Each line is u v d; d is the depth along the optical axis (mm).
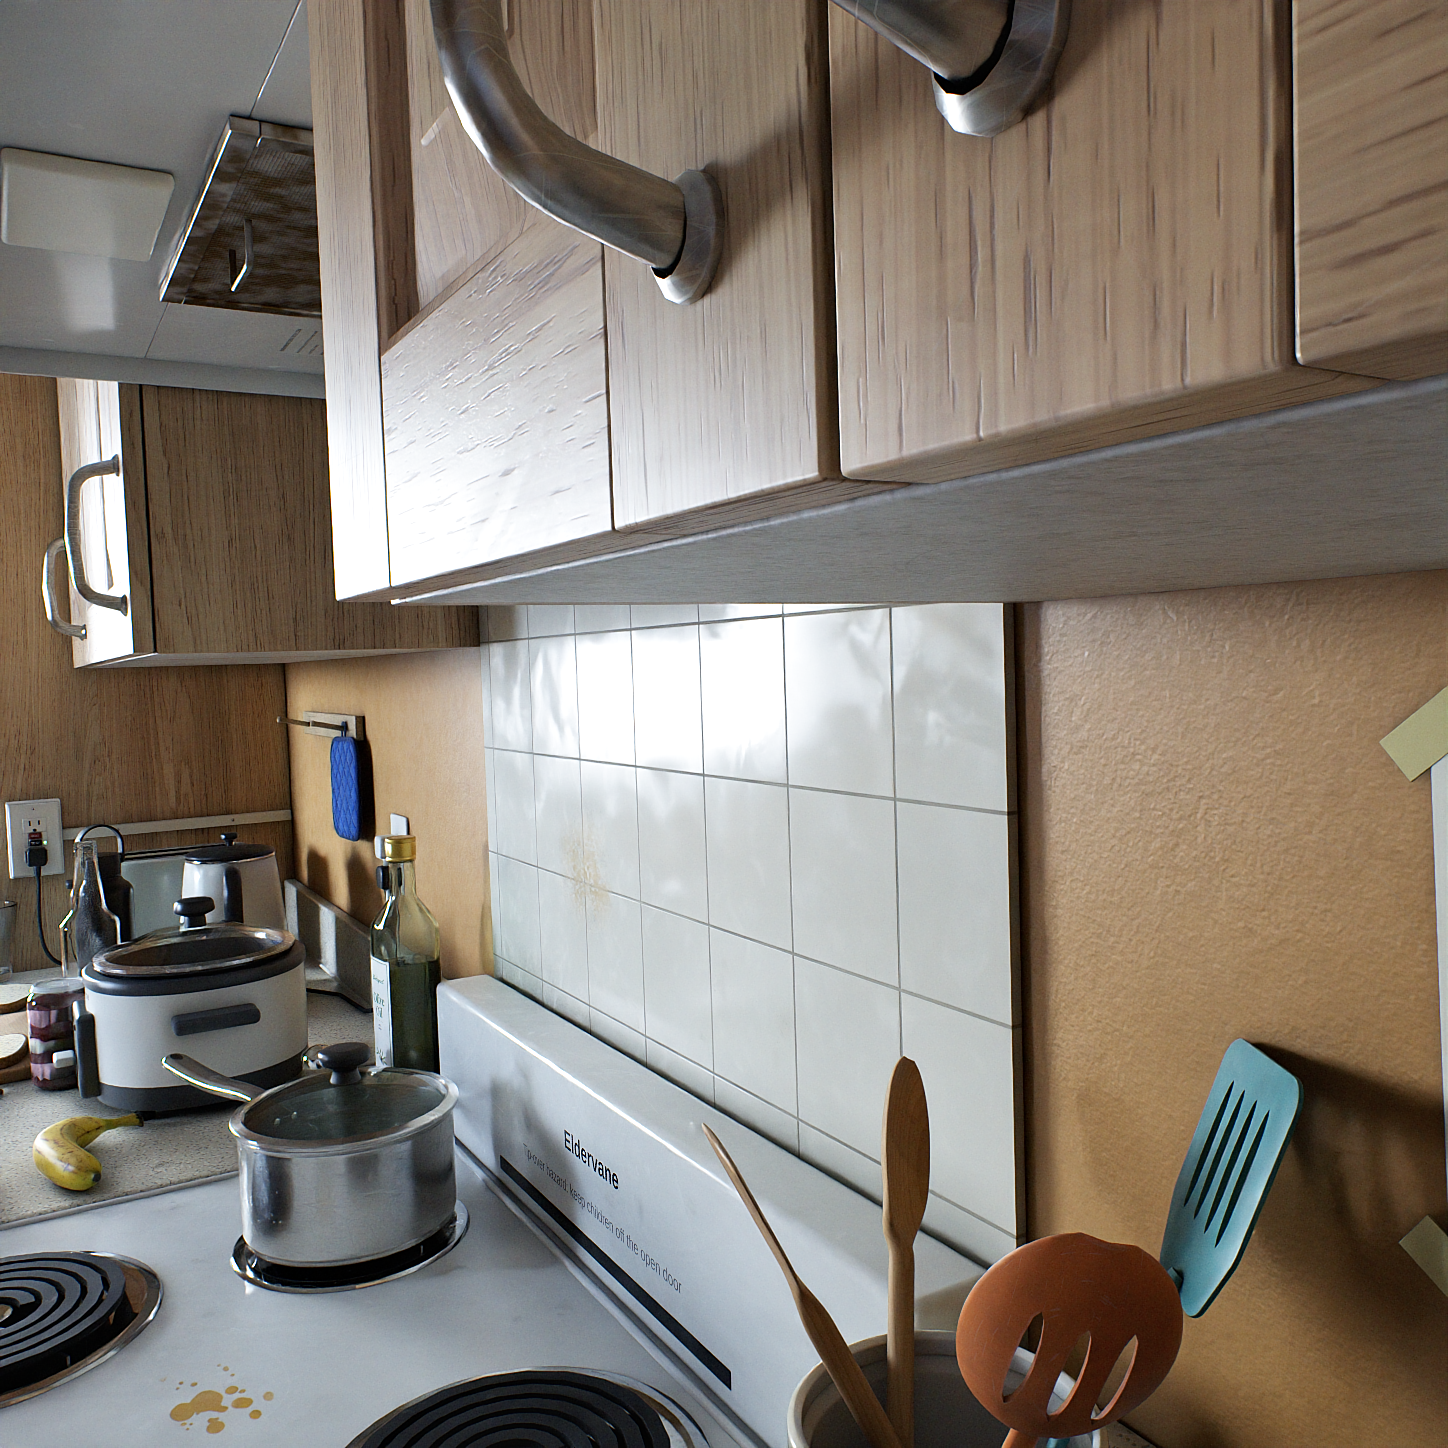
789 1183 730
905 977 681
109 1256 976
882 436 162
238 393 1131
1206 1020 520
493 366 284
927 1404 537
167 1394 790
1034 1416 384
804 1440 469
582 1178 929
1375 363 111
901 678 669
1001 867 610
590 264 237
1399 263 102
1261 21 112
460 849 1372
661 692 914
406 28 348
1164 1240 498
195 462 1114
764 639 787
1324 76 107
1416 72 100
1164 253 122
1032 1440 405
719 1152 460
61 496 1977
